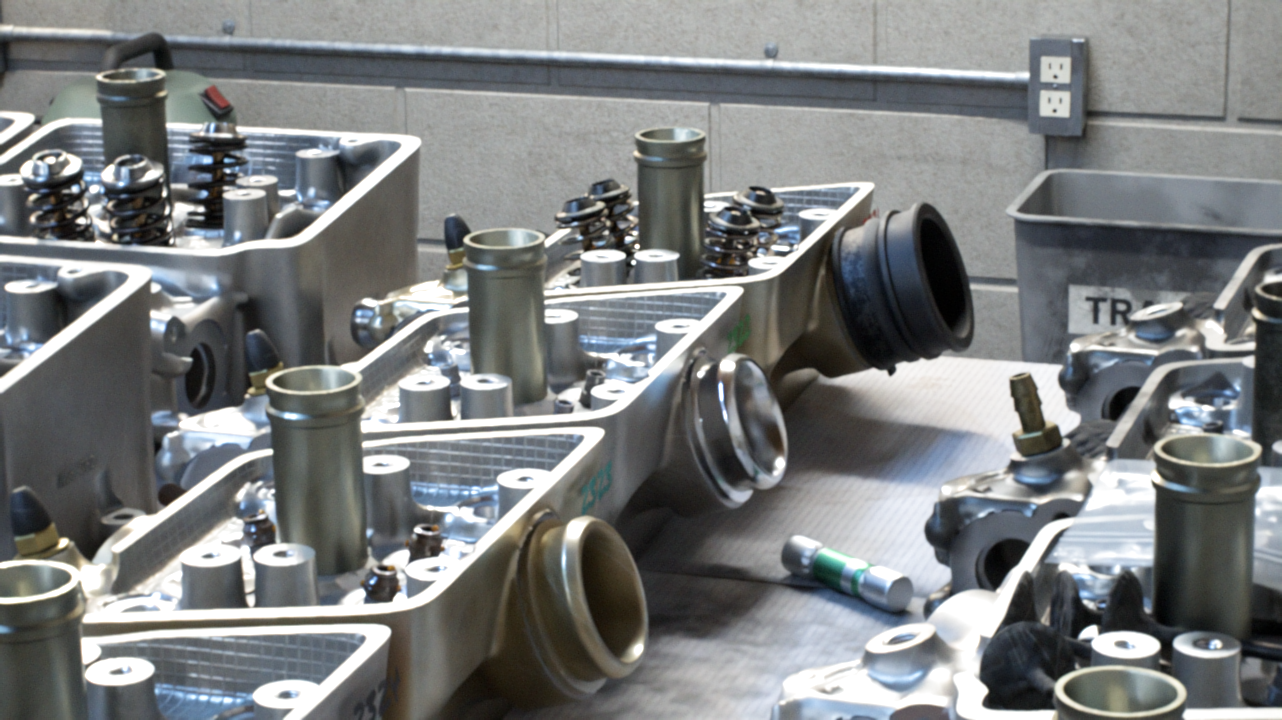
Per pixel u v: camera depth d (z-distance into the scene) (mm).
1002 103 3471
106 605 865
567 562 857
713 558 1055
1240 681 775
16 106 3894
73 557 888
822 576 1020
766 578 1035
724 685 945
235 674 796
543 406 1049
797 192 1264
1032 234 3199
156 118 1243
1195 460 820
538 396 1050
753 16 3539
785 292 1128
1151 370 1099
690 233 1200
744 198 1210
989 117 3483
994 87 3469
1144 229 3158
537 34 3633
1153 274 3171
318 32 3726
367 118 3737
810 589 1025
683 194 1194
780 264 1130
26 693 721
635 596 892
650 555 1059
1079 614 825
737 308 1087
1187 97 3400
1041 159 3474
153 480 1103
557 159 3670
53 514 1036
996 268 3527
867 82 3516
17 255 1210
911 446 1172
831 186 1260
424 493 958
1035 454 964
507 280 1033
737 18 3546
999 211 3507
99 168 1347
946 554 962
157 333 1131
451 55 3656
